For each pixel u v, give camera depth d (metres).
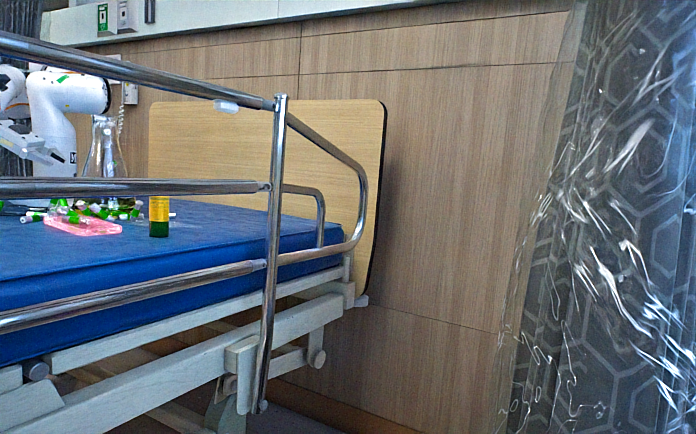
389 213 1.359
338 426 1.522
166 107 1.641
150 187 0.597
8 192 0.457
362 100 1.236
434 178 1.278
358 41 1.359
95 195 0.538
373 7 1.292
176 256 0.734
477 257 1.236
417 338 1.351
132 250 0.701
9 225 0.814
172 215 1.020
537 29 1.109
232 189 0.728
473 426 1.287
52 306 0.513
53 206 1.009
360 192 1.141
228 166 1.510
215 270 0.725
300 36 1.463
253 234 0.919
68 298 0.533
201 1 1.615
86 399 0.642
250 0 1.503
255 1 1.493
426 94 1.267
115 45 1.948
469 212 1.236
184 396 1.667
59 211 0.853
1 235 0.730
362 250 1.276
